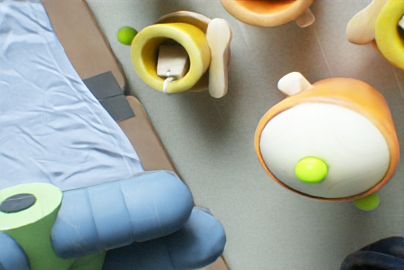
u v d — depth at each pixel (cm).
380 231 30.2
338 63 25.5
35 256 6.6
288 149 20.5
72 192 7.1
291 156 20.5
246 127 30.9
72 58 34.1
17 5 33.6
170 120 33.8
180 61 27.0
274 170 22.3
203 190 36.1
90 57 33.1
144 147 35.5
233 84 29.5
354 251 32.2
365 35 22.4
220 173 34.3
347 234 31.6
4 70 38.6
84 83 34.8
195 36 25.8
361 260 29.8
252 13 22.3
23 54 36.3
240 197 34.6
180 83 27.0
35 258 6.6
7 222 6.3
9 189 7.3
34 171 44.8
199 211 8.8
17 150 44.2
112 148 37.2
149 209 7.0
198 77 26.1
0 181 49.1
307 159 19.6
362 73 25.2
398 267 28.2
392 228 29.6
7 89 39.8
